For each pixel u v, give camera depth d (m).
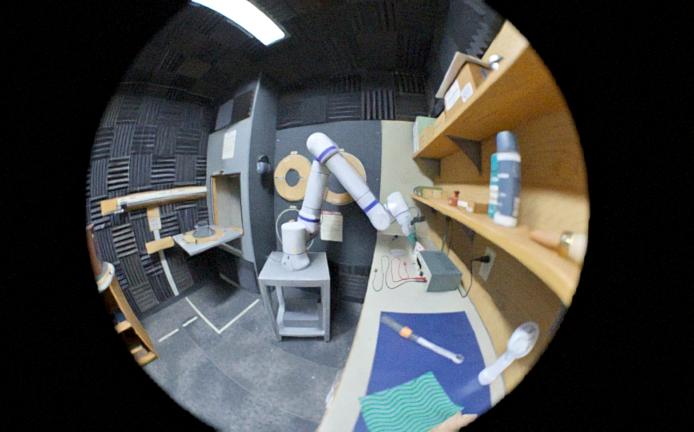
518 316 0.125
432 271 0.533
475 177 0.518
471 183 0.557
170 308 0.750
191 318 0.807
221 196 1.654
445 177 0.903
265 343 0.881
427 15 0.287
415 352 0.266
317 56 0.930
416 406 0.094
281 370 0.655
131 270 0.397
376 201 0.829
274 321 0.889
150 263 0.681
